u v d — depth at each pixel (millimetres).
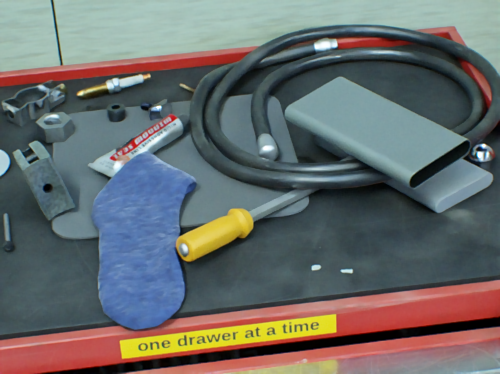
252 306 970
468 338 986
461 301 983
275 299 972
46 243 1052
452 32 1331
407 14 1369
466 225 1046
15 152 1076
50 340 952
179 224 1060
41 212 1092
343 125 1083
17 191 1124
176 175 1092
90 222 1069
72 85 1294
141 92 1274
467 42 1398
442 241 1028
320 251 1023
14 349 948
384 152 1043
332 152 1145
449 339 986
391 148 1046
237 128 1195
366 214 1066
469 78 1238
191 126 1177
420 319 987
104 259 1017
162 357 973
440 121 1195
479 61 1245
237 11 1339
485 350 975
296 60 1289
